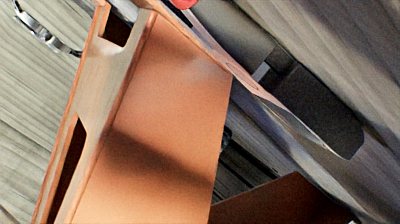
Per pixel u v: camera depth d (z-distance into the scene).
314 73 0.177
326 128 0.183
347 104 0.181
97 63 0.371
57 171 0.395
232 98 0.391
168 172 0.288
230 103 0.427
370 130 0.189
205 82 0.273
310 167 0.413
